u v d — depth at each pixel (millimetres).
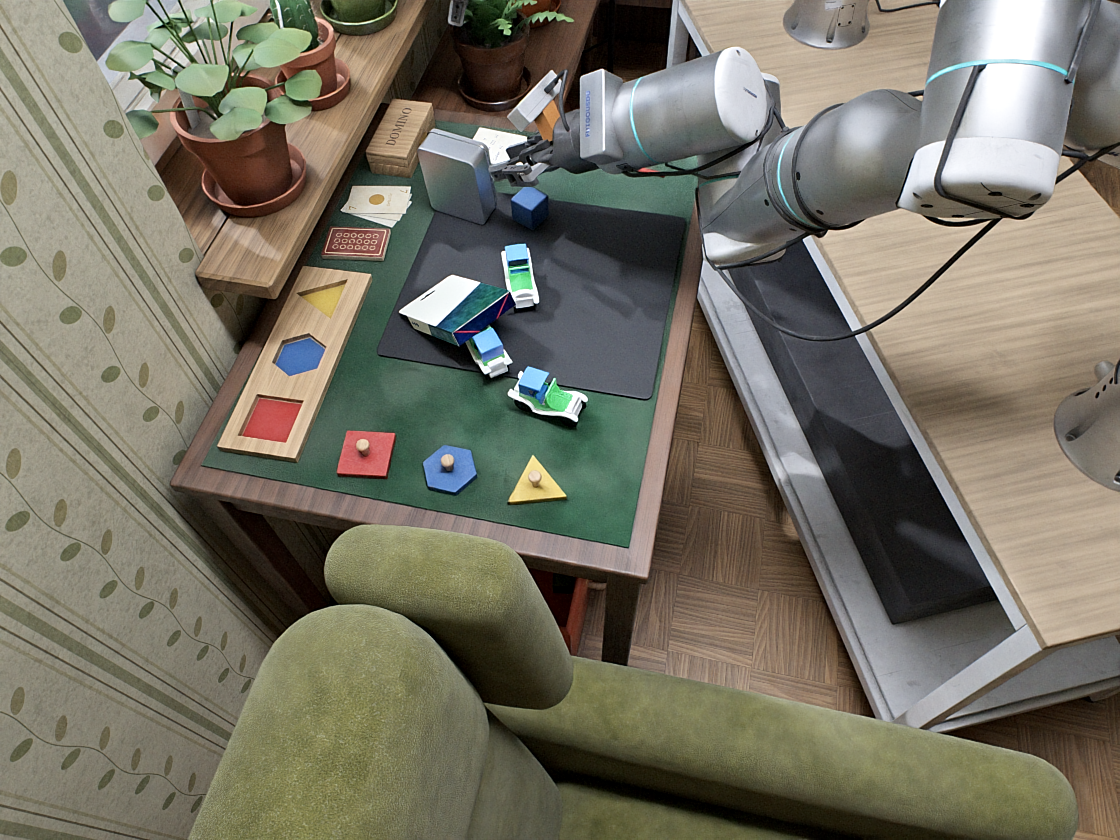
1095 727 1477
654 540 920
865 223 1251
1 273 710
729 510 1730
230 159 952
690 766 904
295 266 1162
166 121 1032
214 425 1018
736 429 1838
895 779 872
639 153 929
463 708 588
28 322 748
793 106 1408
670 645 1577
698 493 1753
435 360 1057
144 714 1036
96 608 909
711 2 1585
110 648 946
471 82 1473
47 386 783
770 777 888
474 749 612
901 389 1090
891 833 934
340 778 480
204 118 984
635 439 989
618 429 998
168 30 878
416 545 574
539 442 990
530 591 585
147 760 1060
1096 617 911
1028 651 932
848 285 1185
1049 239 1224
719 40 1517
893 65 1463
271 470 979
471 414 1015
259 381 1036
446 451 976
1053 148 574
